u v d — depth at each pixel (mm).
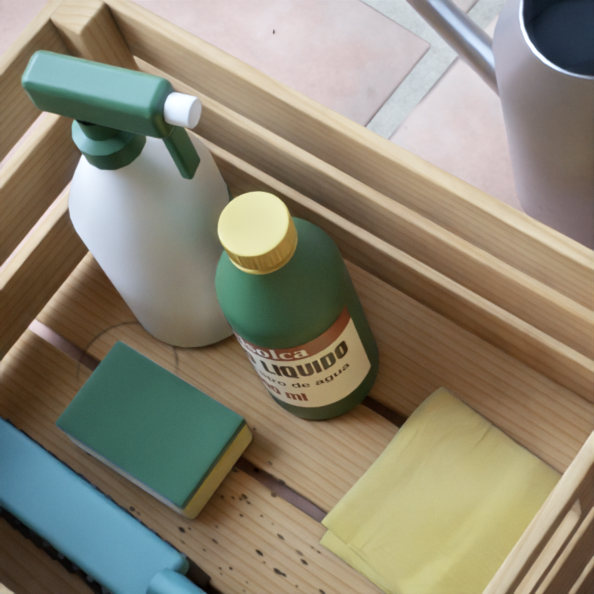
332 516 972
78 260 1076
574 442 970
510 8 929
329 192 953
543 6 980
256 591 969
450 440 968
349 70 1125
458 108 1096
